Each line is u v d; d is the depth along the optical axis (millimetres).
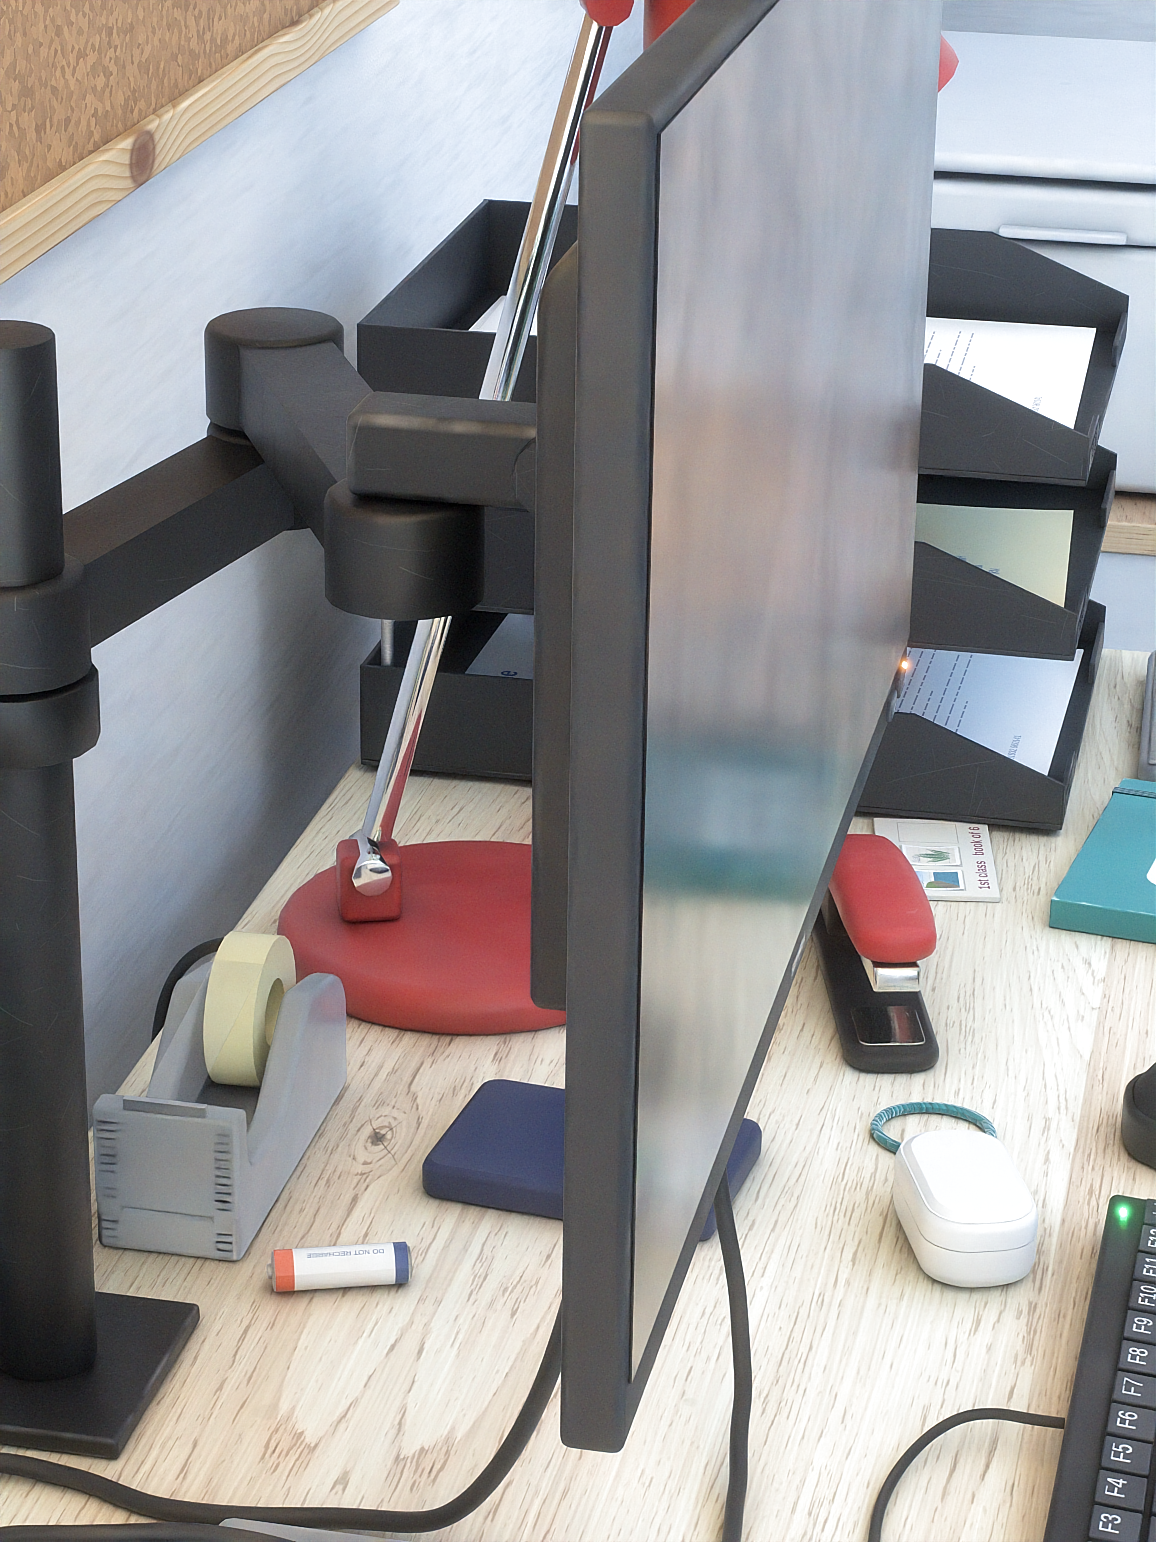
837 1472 1174
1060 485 1851
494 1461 1105
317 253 1757
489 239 1865
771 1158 1370
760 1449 1186
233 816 1704
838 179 1028
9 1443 1179
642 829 808
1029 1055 1453
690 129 782
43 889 1137
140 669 1544
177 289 1546
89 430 1450
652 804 815
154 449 1535
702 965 911
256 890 1755
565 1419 864
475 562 1073
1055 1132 1393
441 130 1979
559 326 889
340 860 1503
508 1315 1261
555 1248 1305
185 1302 1251
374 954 1486
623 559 779
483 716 1693
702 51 805
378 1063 1438
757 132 874
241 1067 1351
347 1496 1157
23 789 1122
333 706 1866
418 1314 1261
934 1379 1227
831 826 1156
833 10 986
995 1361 1238
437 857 1578
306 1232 1313
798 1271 1292
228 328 1239
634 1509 1153
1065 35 3326
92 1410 1187
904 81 1164
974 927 1566
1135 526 2307
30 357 1074
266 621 1728
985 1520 1150
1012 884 1608
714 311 836
